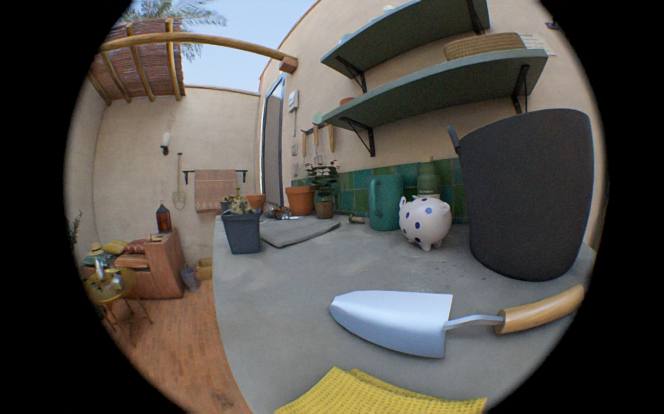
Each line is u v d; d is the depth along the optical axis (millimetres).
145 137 809
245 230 275
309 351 75
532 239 66
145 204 833
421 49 381
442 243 262
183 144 1234
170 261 729
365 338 82
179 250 1049
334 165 763
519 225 86
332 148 709
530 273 57
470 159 168
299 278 200
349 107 415
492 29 141
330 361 65
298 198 714
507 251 98
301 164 998
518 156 84
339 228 483
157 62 435
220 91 1521
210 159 1507
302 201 720
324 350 77
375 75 552
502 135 99
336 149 748
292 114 1100
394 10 246
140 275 405
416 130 458
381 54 464
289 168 1132
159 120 936
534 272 52
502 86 178
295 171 1030
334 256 278
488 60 132
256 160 1910
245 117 1828
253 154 1928
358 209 648
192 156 1332
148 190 878
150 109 796
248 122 1864
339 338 91
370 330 95
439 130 399
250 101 1863
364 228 461
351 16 600
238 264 224
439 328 75
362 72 588
